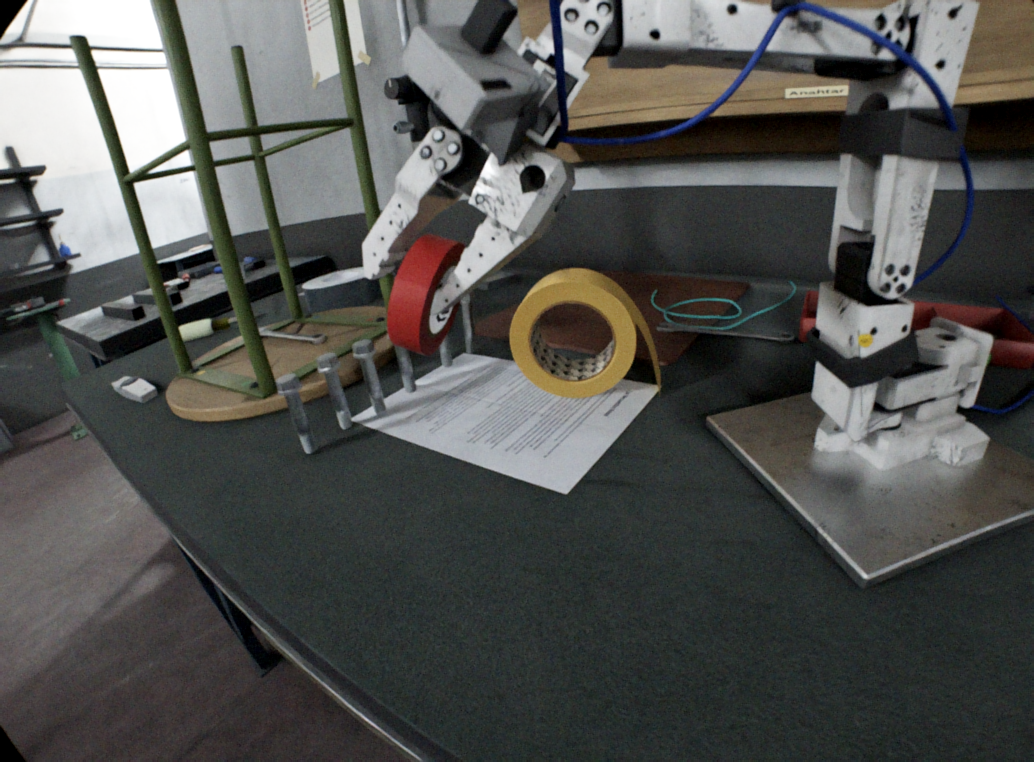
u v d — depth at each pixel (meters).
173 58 0.344
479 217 0.978
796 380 0.411
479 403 0.451
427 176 0.217
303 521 0.323
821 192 0.620
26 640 1.195
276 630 0.269
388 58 0.920
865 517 0.239
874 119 0.203
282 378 0.379
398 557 0.283
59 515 1.821
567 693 0.192
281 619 0.243
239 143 1.348
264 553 0.295
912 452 0.269
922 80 0.161
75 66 2.769
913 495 0.245
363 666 0.214
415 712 0.190
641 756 0.161
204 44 1.252
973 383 0.258
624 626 0.220
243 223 1.517
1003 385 0.347
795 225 0.661
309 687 1.050
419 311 0.237
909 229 0.205
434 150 0.213
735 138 0.638
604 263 0.871
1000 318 0.431
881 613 0.195
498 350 0.567
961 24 0.165
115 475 2.110
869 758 0.143
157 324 0.940
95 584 1.406
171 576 1.433
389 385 0.518
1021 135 0.449
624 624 0.221
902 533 0.222
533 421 0.409
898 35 0.169
